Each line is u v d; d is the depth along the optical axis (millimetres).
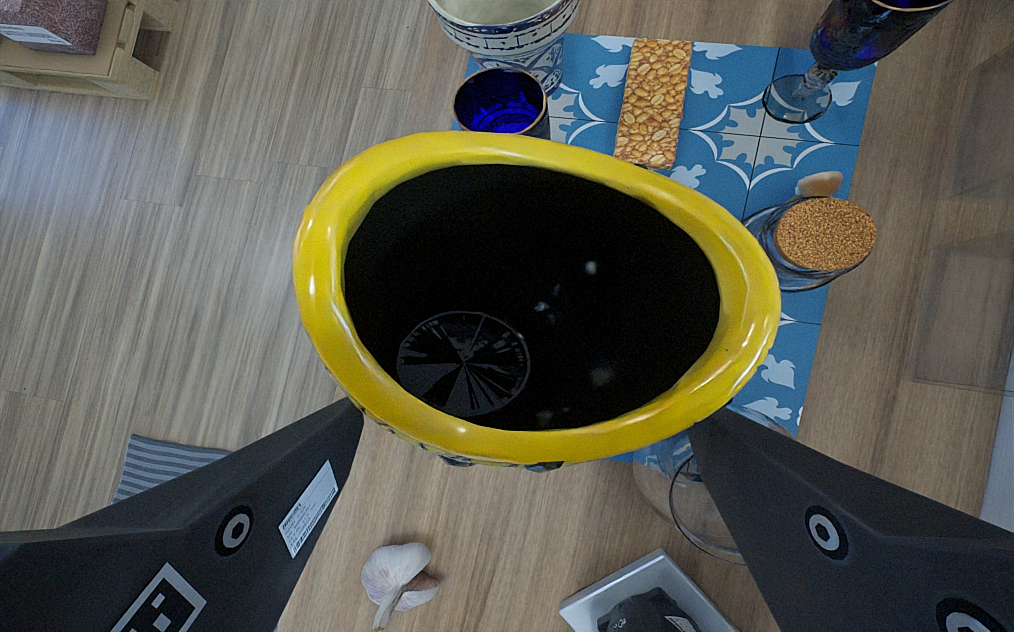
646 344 129
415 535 422
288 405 1399
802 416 387
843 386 384
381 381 88
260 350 1421
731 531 101
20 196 1565
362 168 88
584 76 426
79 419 1486
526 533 410
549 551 406
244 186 1461
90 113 1550
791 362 389
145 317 1478
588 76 425
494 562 412
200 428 1431
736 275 94
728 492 101
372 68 1431
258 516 84
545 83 400
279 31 1479
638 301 137
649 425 89
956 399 373
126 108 1534
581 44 428
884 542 65
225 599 78
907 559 62
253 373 1420
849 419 382
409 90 1411
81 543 55
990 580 52
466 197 126
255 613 85
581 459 92
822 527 75
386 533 425
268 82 1473
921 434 375
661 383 104
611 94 421
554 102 428
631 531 398
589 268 155
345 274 97
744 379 87
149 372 1465
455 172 110
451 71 444
